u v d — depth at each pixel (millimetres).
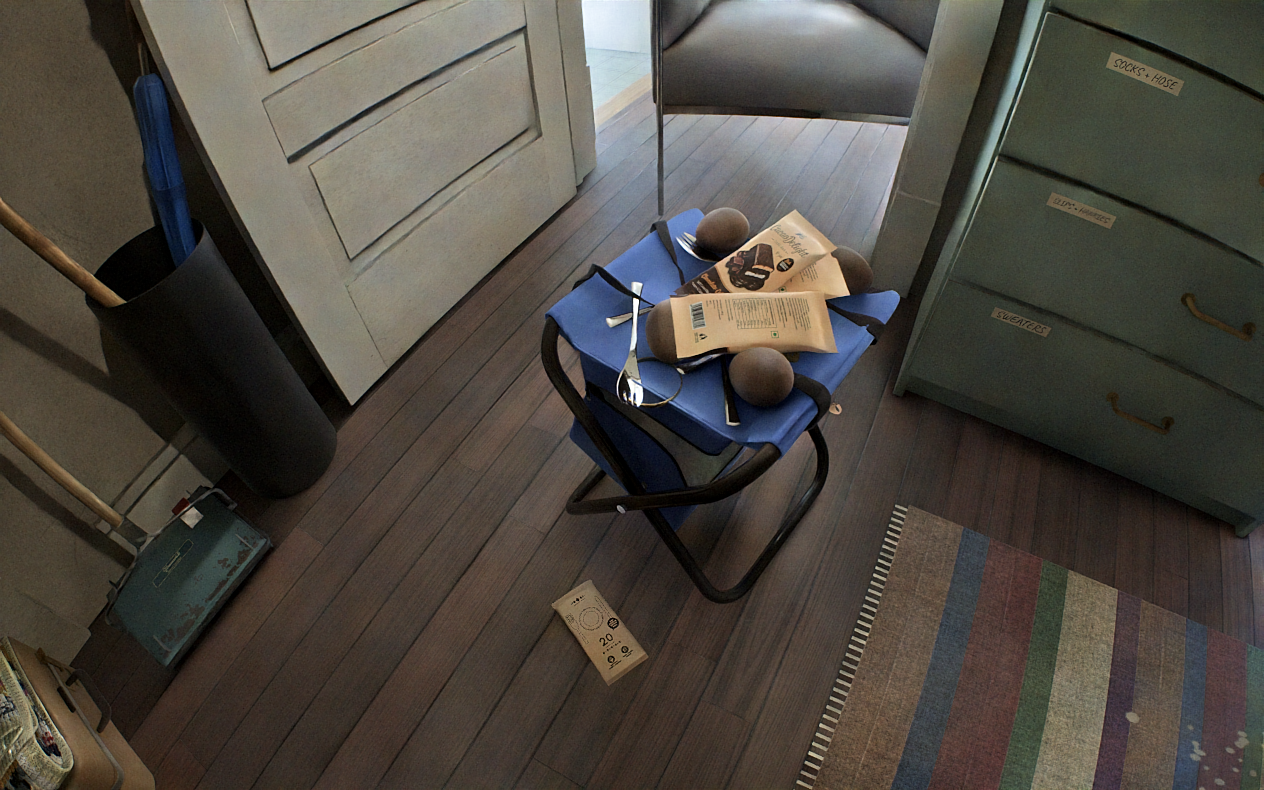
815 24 1134
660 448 680
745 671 798
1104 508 937
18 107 469
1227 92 464
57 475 591
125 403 786
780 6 1166
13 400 601
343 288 968
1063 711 727
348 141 858
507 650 819
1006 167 685
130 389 788
